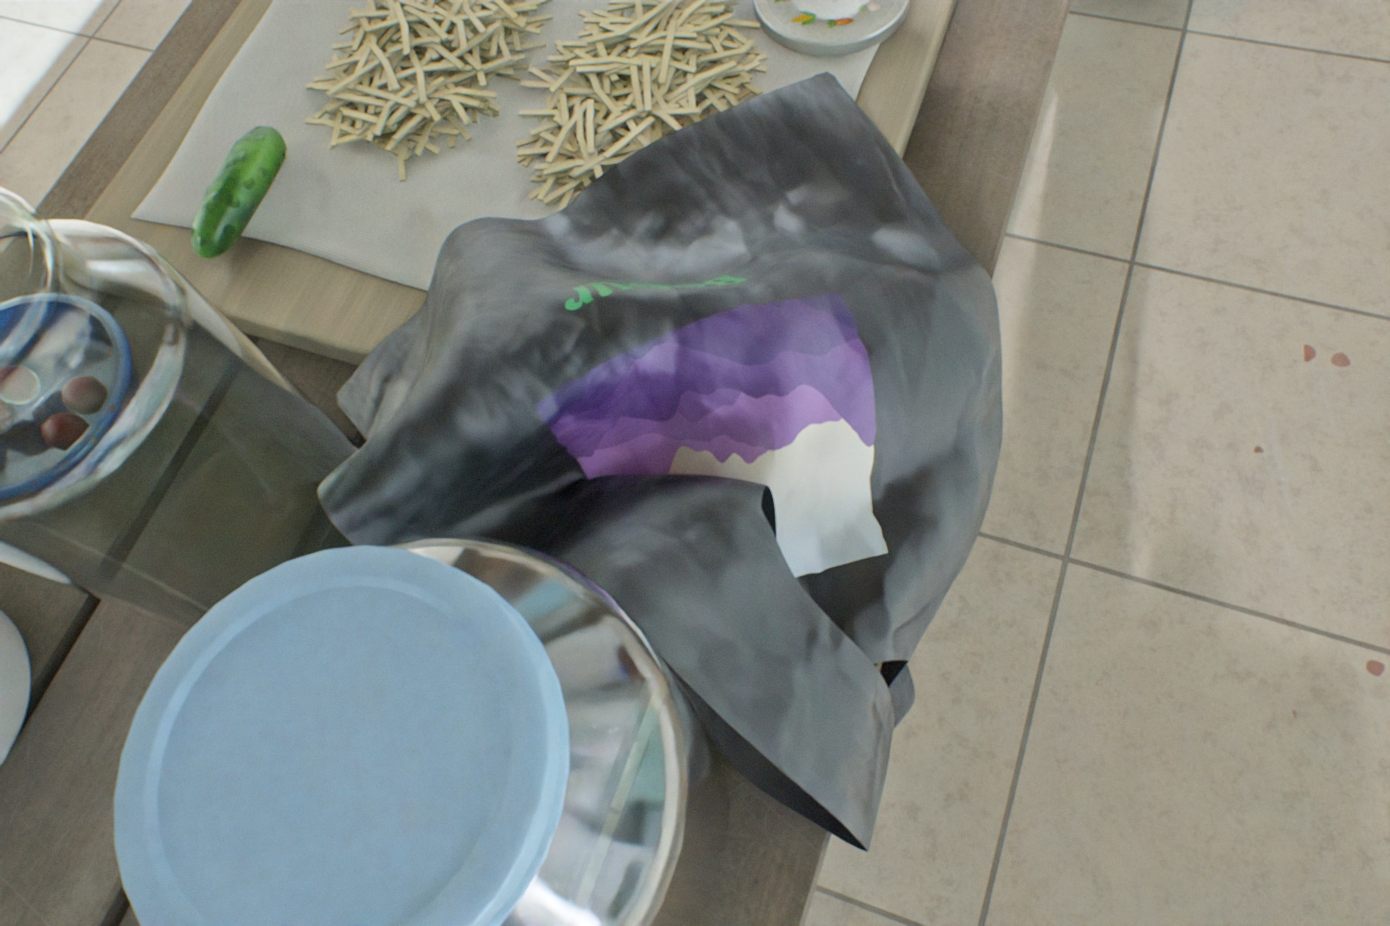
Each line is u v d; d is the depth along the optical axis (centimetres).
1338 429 61.0
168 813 17.5
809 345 37.2
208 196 45.5
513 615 19.3
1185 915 50.9
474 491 38.1
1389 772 52.7
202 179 49.1
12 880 38.0
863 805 35.0
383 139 48.5
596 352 36.0
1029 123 48.2
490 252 40.2
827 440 37.8
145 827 17.3
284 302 45.5
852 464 39.0
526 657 17.9
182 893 16.9
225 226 45.6
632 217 44.0
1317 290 65.1
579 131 46.0
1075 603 58.2
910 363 39.2
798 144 45.0
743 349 36.9
